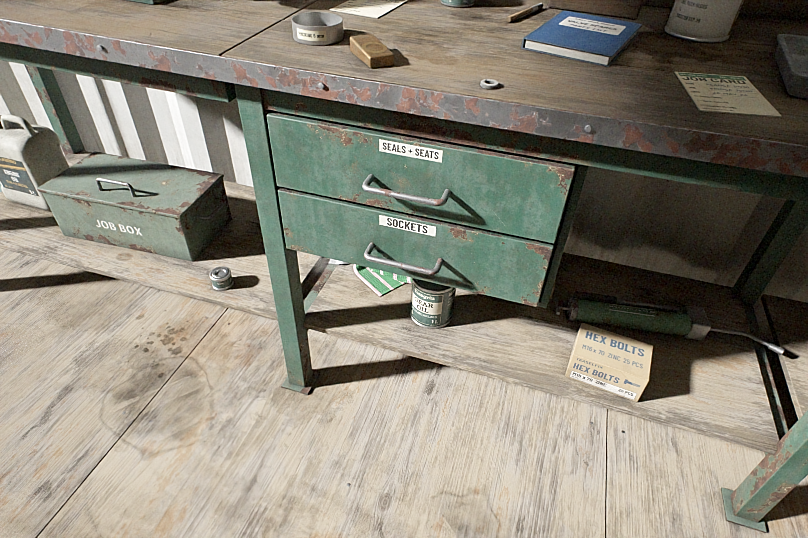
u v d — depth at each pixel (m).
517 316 1.354
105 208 1.421
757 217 1.396
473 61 0.851
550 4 1.105
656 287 1.461
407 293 1.405
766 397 1.191
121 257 1.476
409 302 1.379
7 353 1.494
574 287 1.448
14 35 0.928
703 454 1.330
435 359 1.243
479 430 1.355
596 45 0.875
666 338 1.315
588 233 1.574
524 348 1.272
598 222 1.533
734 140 0.680
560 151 0.803
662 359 1.263
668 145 0.707
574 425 1.378
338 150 0.916
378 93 0.786
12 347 1.511
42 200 1.591
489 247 0.948
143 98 1.787
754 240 1.452
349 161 0.924
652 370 1.236
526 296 0.992
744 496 1.179
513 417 1.389
